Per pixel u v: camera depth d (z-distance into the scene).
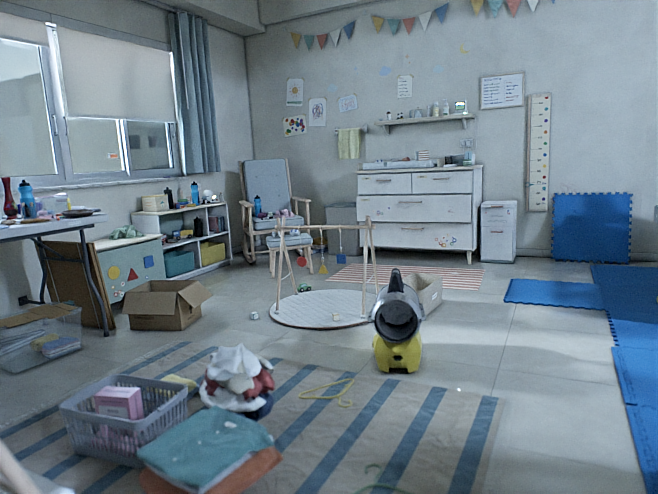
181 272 4.119
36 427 1.834
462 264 4.179
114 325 2.946
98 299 2.789
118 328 2.961
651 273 3.526
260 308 3.220
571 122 4.001
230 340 2.661
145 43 4.041
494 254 4.158
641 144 3.805
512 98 4.163
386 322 2.344
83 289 2.930
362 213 4.426
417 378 2.090
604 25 3.764
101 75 3.681
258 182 4.851
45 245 2.774
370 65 4.694
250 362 1.813
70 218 2.607
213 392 1.800
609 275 3.534
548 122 4.065
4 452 0.979
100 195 3.695
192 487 1.260
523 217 4.320
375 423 1.744
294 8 4.827
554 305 2.933
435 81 4.442
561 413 1.749
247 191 4.814
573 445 1.556
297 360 2.347
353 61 4.765
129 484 1.472
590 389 1.910
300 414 1.834
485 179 4.407
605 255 3.949
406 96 4.589
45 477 1.533
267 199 4.864
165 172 4.403
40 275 3.282
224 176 5.064
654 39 3.636
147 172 4.210
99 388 1.786
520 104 4.138
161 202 3.961
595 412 1.742
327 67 4.904
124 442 1.532
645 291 3.104
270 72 5.217
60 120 3.444
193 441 1.429
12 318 2.435
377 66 4.664
